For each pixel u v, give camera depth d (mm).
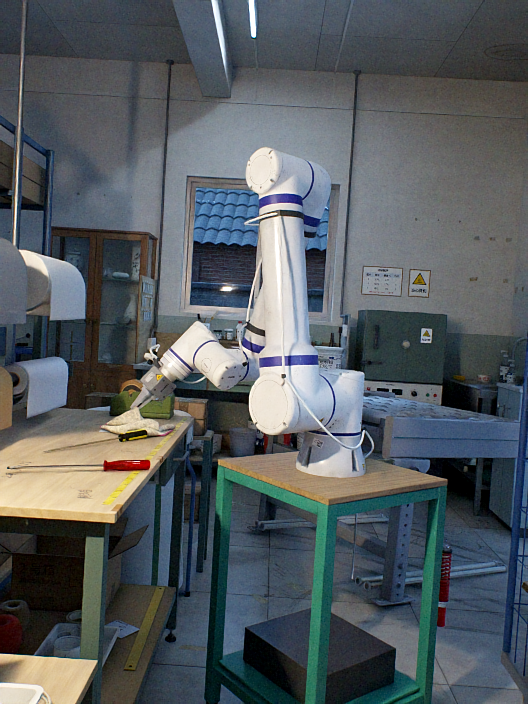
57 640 1751
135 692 1684
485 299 5190
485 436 3039
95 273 4873
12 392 1730
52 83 5183
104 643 1914
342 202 5179
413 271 5187
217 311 5183
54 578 2099
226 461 1923
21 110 2247
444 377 5192
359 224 5184
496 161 5139
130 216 5219
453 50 4609
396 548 2749
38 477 1398
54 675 1086
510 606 2039
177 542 2343
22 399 1885
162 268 5232
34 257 1863
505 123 5124
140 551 2543
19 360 5186
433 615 1868
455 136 5137
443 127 5136
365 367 4668
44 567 2099
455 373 5222
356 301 5212
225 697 2039
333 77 5125
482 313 5196
